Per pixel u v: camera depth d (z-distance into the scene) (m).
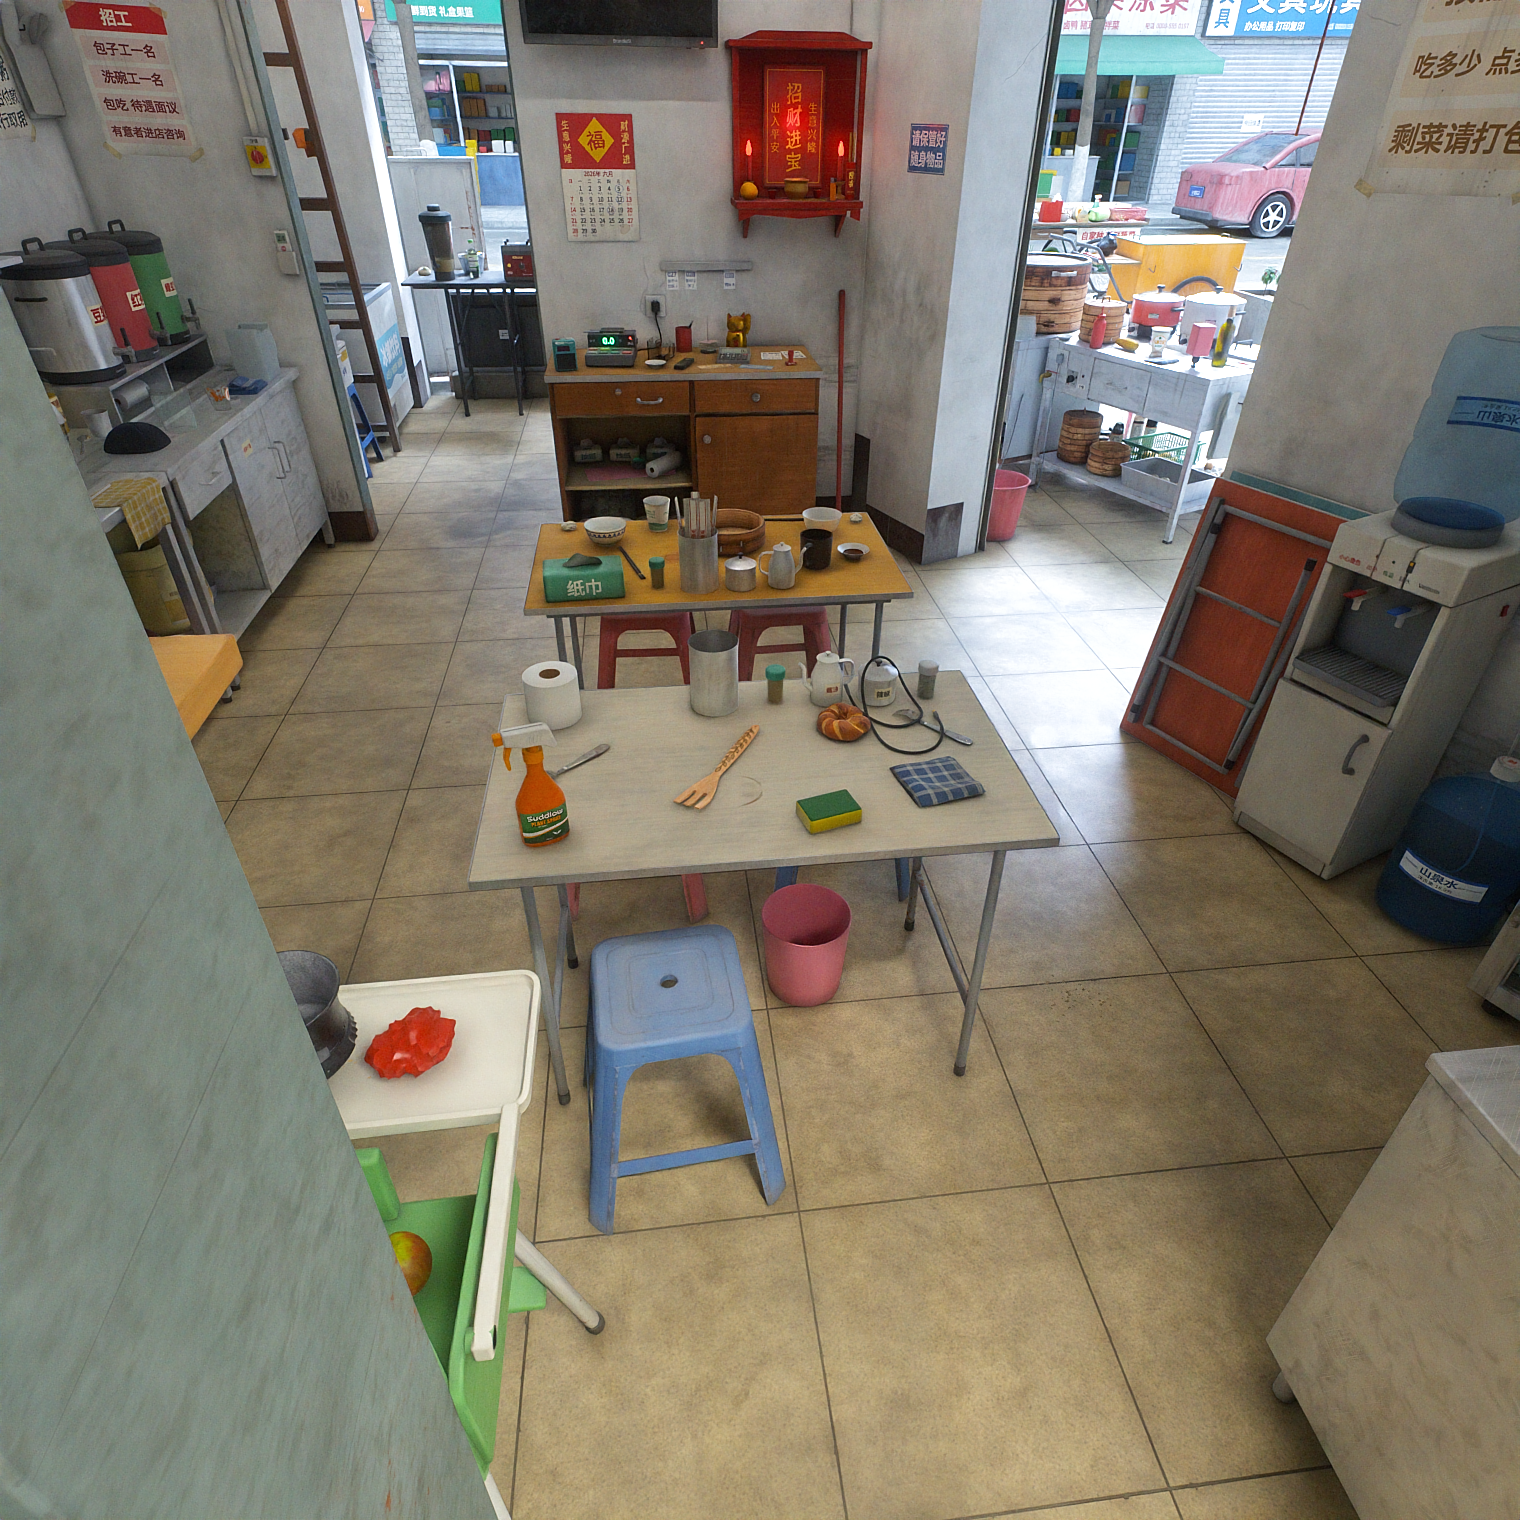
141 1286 0.193
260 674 3.534
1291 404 2.716
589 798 1.718
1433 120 2.254
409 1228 1.230
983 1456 1.505
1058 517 4.985
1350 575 2.423
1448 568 2.133
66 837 0.177
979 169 3.592
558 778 1.768
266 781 2.977
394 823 2.808
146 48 3.526
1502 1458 1.116
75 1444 0.171
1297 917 2.514
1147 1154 1.939
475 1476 0.455
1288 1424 1.549
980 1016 2.227
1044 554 4.566
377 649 3.706
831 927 2.305
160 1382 0.198
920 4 3.537
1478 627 2.268
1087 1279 1.731
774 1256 1.759
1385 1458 1.305
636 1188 1.866
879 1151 1.936
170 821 0.214
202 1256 0.217
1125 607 4.082
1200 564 2.862
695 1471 1.485
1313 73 2.819
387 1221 1.238
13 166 3.336
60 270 3.120
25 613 0.170
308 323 4.078
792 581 2.480
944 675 2.106
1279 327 2.689
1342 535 2.317
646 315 4.220
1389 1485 1.302
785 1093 2.048
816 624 3.008
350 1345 0.304
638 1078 2.076
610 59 3.704
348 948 2.390
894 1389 1.581
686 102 3.809
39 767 0.171
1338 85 2.406
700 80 3.775
